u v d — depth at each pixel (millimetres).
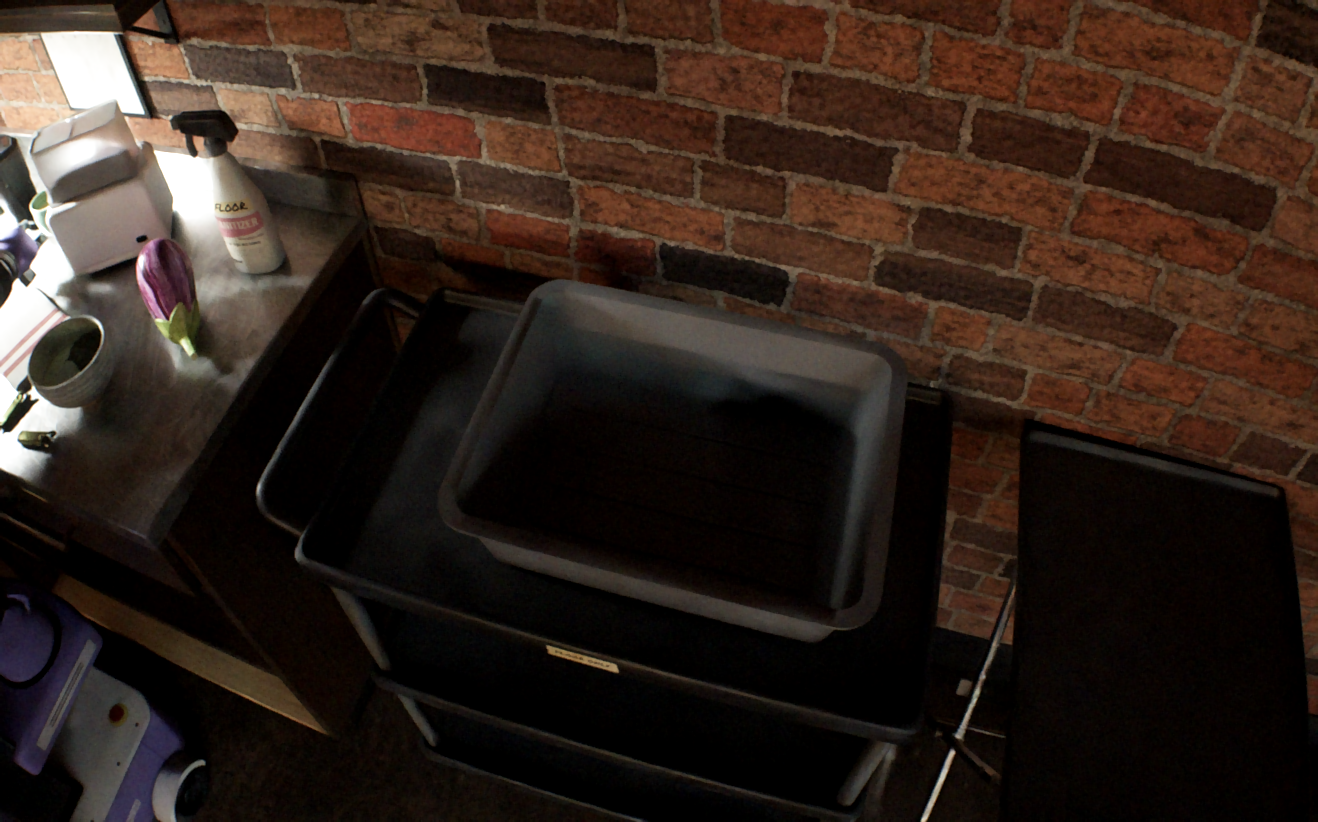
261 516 1315
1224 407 1102
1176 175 897
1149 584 1102
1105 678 1029
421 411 1246
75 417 1172
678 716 1328
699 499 1140
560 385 1258
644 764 1266
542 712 1339
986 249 1074
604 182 1207
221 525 1218
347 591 1097
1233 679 1008
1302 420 1059
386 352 1600
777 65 990
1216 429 1136
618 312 1188
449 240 1397
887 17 899
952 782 1713
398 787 1753
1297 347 982
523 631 1020
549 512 1136
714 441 1193
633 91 1082
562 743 1302
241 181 1215
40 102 1467
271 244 1297
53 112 1478
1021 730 1000
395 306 1333
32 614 1366
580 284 1198
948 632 1759
